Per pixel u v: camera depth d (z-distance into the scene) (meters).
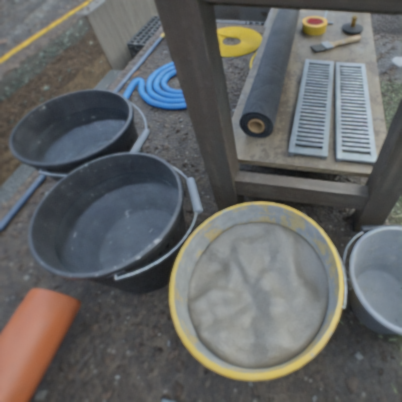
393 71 1.426
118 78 1.400
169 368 0.654
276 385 0.633
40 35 1.696
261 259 0.598
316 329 0.507
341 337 0.691
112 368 0.654
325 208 0.923
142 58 1.483
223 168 0.720
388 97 1.292
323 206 0.927
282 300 0.543
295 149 0.794
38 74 1.596
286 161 0.787
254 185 0.775
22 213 0.917
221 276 0.586
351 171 0.764
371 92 0.985
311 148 0.817
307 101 0.932
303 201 0.800
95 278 0.530
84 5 1.968
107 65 2.123
